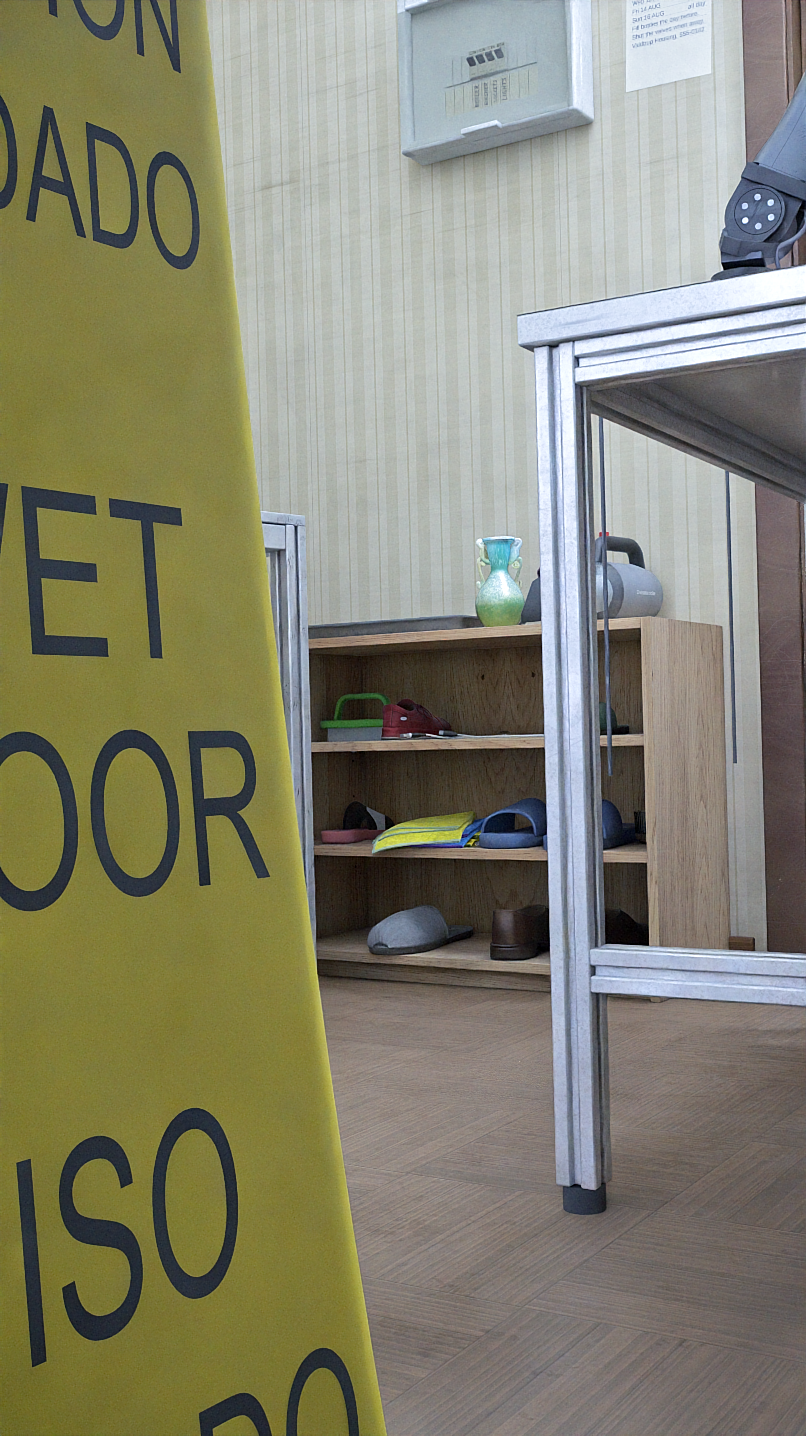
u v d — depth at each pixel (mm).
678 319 1204
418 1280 1122
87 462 322
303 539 2323
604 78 2577
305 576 2324
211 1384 324
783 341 1171
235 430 359
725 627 2476
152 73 346
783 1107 1599
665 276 2523
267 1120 346
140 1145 316
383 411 2816
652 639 2226
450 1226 1242
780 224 1415
